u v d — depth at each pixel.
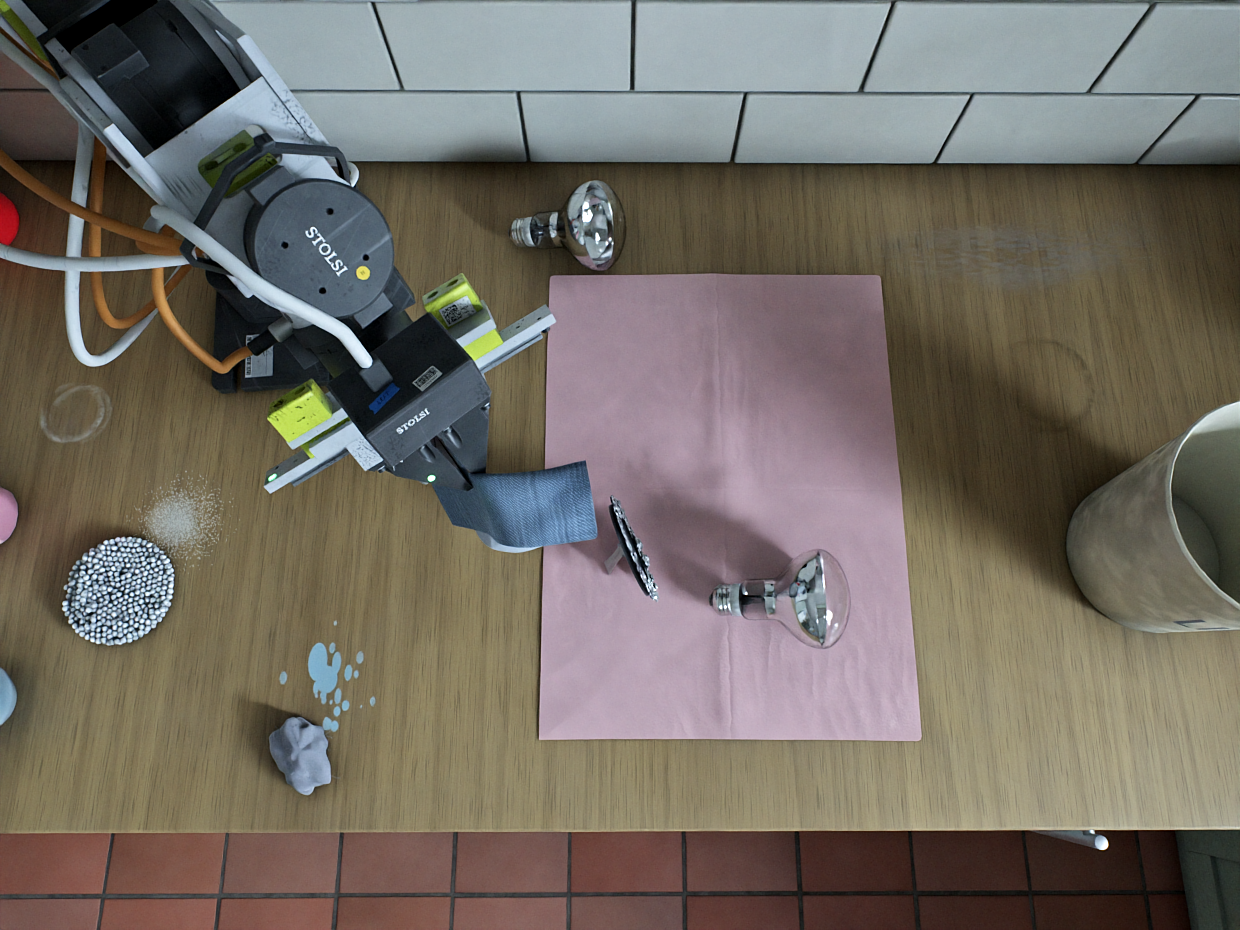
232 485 0.755
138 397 0.777
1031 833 1.518
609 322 0.801
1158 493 0.599
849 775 0.692
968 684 0.712
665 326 0.800
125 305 0.803
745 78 0.736
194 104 0.414
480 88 0.747
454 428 0.532
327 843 1.505
